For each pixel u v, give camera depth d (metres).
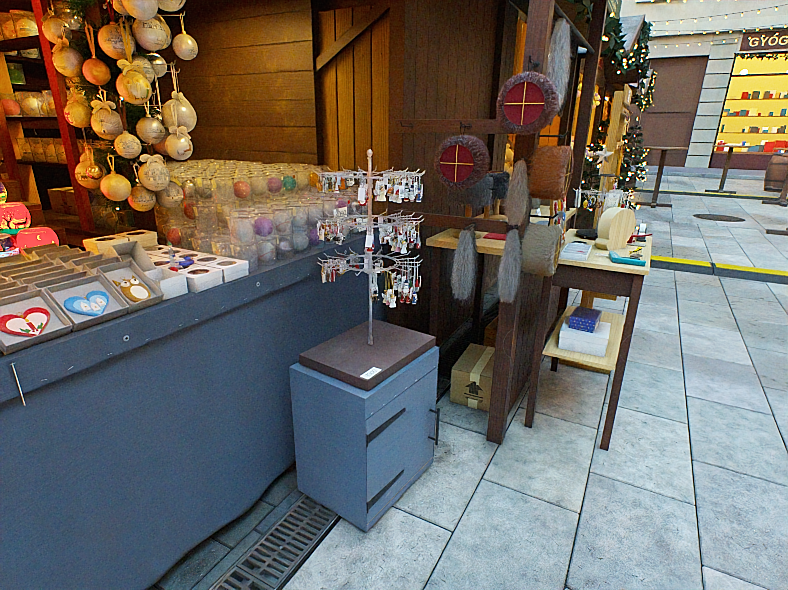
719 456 2.055
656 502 1.794
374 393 1.473
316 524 1.676
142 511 1.295
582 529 1.668
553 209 1.885
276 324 1.647
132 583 1.309
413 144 2.167
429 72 2.179
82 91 1.663
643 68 7.872
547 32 1.548
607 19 3.090
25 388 0.964
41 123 2.490
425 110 2.212
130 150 1.518
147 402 1.245
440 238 2.074
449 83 2.397
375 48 2.216
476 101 2.781
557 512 1.741
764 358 2.962
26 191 2.443
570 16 3.997
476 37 2.607
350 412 1.495
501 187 2.197
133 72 1.443
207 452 1.463
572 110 6.209
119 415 1.179
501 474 1.932
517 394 2.389
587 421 2.292
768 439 2.174
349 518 1.659
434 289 2.154
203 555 1.549
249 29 2.466
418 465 1.855
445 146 1.705
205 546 1.582
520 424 2.263
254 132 2.656
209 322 1.378
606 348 2.119
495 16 2.812
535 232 1.752
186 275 1.329
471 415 2.329
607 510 1.753
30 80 2.542
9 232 1.535
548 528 1.670
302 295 1.749
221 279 1.398
